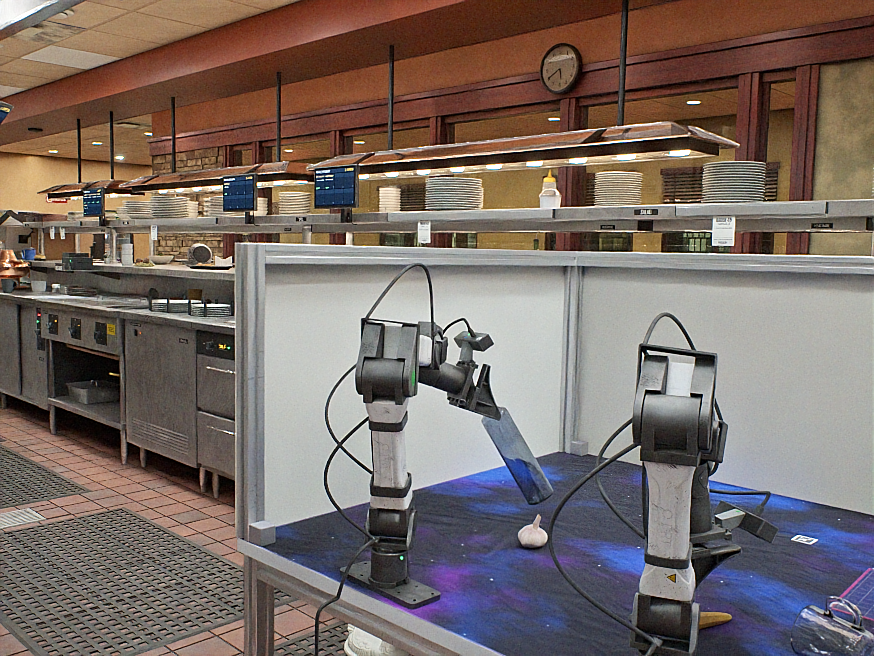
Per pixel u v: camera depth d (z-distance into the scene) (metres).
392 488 1.407
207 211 5.950
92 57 5.998
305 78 5.442
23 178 15.377
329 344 1.817
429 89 6.619
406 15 3.957
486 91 6.161
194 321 4.203
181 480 4.629
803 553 1.658
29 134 8.527
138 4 4.654
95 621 2.874
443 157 3.947
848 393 1.942
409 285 1.977
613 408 2.382
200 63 5.283
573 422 2.462
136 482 4.579
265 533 1.637
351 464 1.891
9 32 2.839
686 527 1.045
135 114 7.083
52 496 4.268
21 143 13.783
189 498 4.300
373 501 1.424
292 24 4.587
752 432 2.105
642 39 5.277
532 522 1.814
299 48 4.632
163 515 4.032
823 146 4.550
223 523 3.922
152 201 5.868
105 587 3.148
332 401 1.836
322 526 1.759
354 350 1.870
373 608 1.403
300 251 1.693
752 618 1.353
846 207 2.612
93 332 5.026
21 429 5.813
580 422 2.463
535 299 2.335
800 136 4.598
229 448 4.074
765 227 2.910
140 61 5.842
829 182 4.538
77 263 6.076
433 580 1.482
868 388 1.911
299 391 1.768
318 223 4.508
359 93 7.214
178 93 6.070
